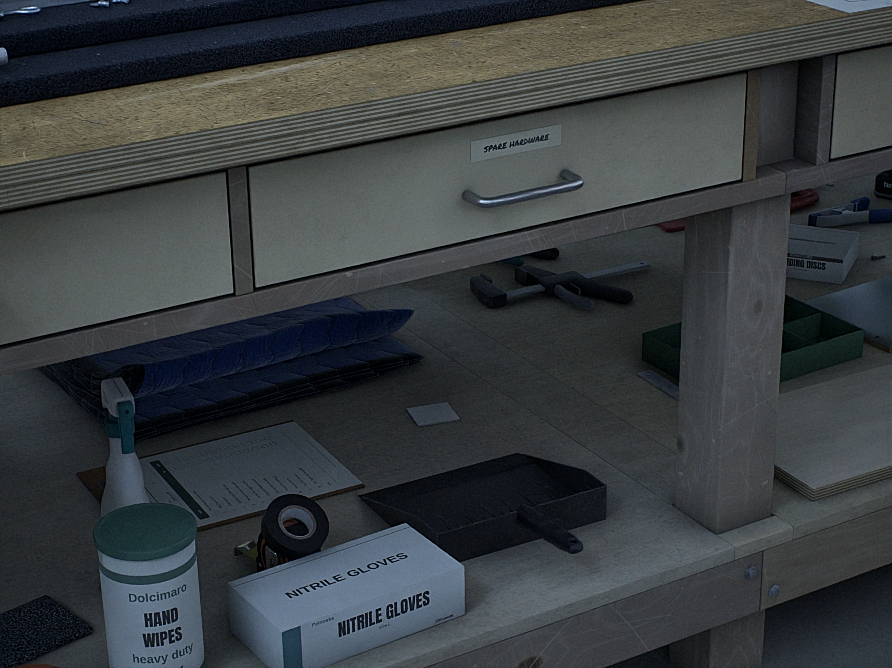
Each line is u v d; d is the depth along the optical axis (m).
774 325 2.221
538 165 1.910
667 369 2.729
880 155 2.163
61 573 2.228
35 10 1.836
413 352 2.775
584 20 1.993
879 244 3.215
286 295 1.805
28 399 2.685
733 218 2.129
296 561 2.117
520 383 2.709
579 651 2.182
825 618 2.553
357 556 2.125
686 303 2.242
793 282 3.058
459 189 1.869
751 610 2.316
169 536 1.925
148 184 1.693
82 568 2.238
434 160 1.841
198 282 1.749
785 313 2.899
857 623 2.540
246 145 1.670
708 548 2.258
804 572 2.344
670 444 2.519
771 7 2.035
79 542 2.297
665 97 1.967
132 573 1.906
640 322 2.913
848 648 2.483
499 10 1.974
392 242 1.848
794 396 2.611
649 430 2.560
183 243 1.727
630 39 1.915
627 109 1.946
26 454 2.522
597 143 1.940
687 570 2.231
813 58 2.081
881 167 2.170
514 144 1.885
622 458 2.483
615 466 2.462
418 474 2.450
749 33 1.931
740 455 2.267
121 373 2.575
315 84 1.775
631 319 2.924
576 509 2.299
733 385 2.219
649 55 1.873
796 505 2.355
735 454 2.261
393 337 2.838
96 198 1.666
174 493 2.404
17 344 1.678
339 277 1.830
